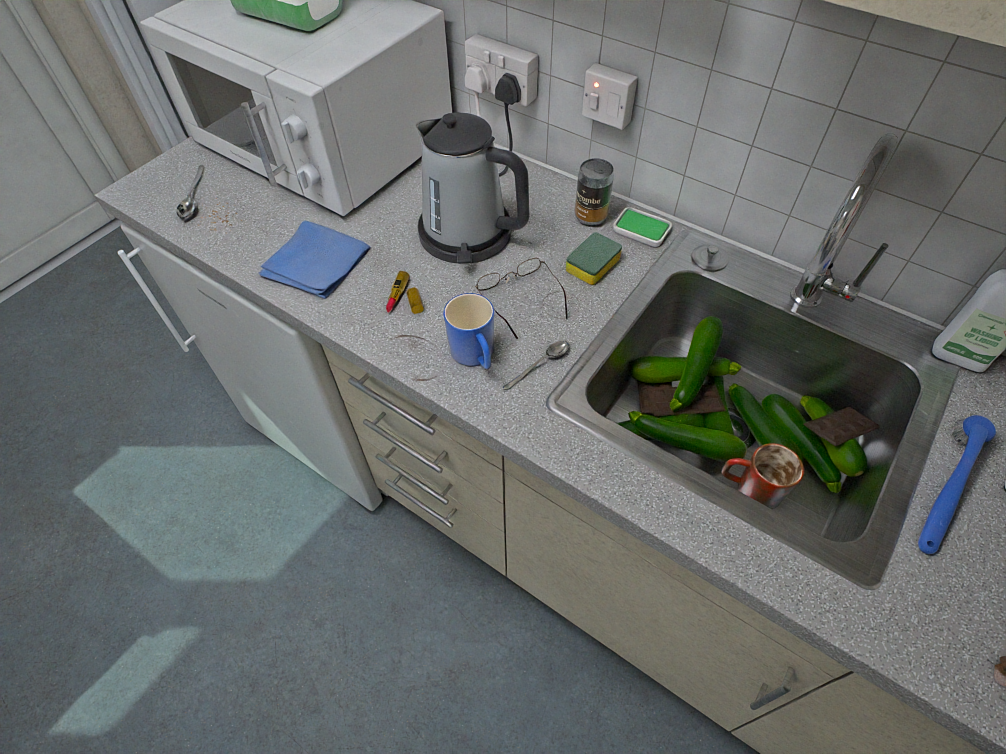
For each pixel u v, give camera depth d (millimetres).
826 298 1125
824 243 820
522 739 1532
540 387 1026
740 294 1146
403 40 1164
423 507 1467
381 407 1297
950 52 821
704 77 1032
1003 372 1029
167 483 1948
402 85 1217
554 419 990
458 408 1004
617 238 1228
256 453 2005
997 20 547
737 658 1098
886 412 1098
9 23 2064
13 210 2342
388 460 1401
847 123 952
